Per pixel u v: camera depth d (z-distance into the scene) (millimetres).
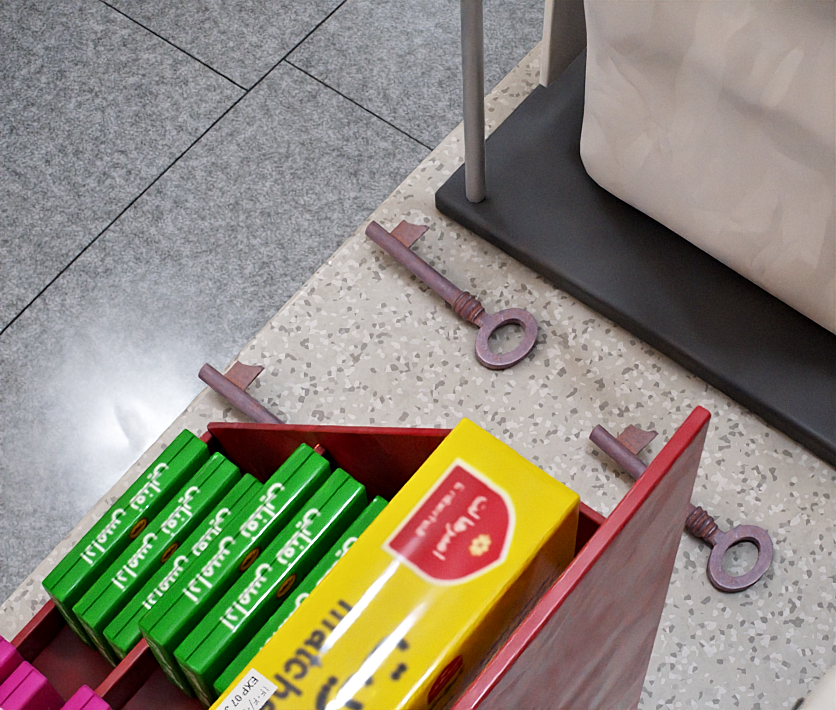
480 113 627
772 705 581
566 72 709
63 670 583
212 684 473
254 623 473
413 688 366
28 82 1915
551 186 680
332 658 369
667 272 657
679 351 641
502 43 1917
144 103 1891
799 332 642
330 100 1883
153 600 541
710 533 607
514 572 379
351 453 521
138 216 1813
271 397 649
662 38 574
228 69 1911
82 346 1734
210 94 1894
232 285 1765
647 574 390
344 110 1875
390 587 377
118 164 1849
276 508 485
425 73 1898
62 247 1797
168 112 1883
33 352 1732
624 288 654
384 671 368
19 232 1809
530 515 385
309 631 372
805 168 583
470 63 600
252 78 1903
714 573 601
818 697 158
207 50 1927
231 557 478
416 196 694
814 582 603
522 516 385
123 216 1814
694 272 657
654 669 590
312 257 1779
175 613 470
